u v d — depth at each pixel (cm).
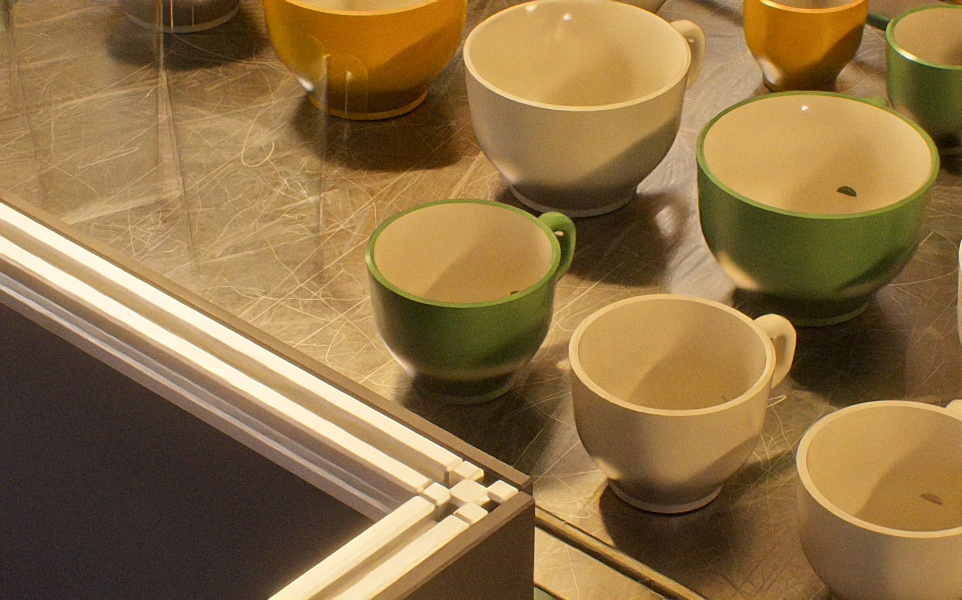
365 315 115.8
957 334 114.9
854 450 100.8
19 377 85.6
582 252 120.0
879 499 101.9
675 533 103.5
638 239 121.0
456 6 126.5
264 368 74.5
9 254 79.1
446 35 126.8
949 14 128.0
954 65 129.2
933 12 127.9
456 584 68.2
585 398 101.6
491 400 110.7
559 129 117.2
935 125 125.1
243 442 74.5
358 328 115.0
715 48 135.8
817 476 99.9
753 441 102.7
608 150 118.1
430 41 126.1
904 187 116.7
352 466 71.3
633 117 117.4
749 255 111.9
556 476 106.5
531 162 118.9
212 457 79.8
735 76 133.4
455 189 124.4
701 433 100.2
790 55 129.1
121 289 77.7
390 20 124.0
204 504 81.3
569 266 113.4
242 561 81.3
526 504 69.5
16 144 127.5
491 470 70.6
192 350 75.1
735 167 118.2
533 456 107.5
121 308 76.8
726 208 111.5
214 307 76.9
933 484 101.3
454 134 128.6
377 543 68.1
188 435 80.2
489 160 121.6
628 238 121.0
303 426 72.2
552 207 122.2
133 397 81.4
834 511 94.8
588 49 126.0
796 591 100.7
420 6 124.3
